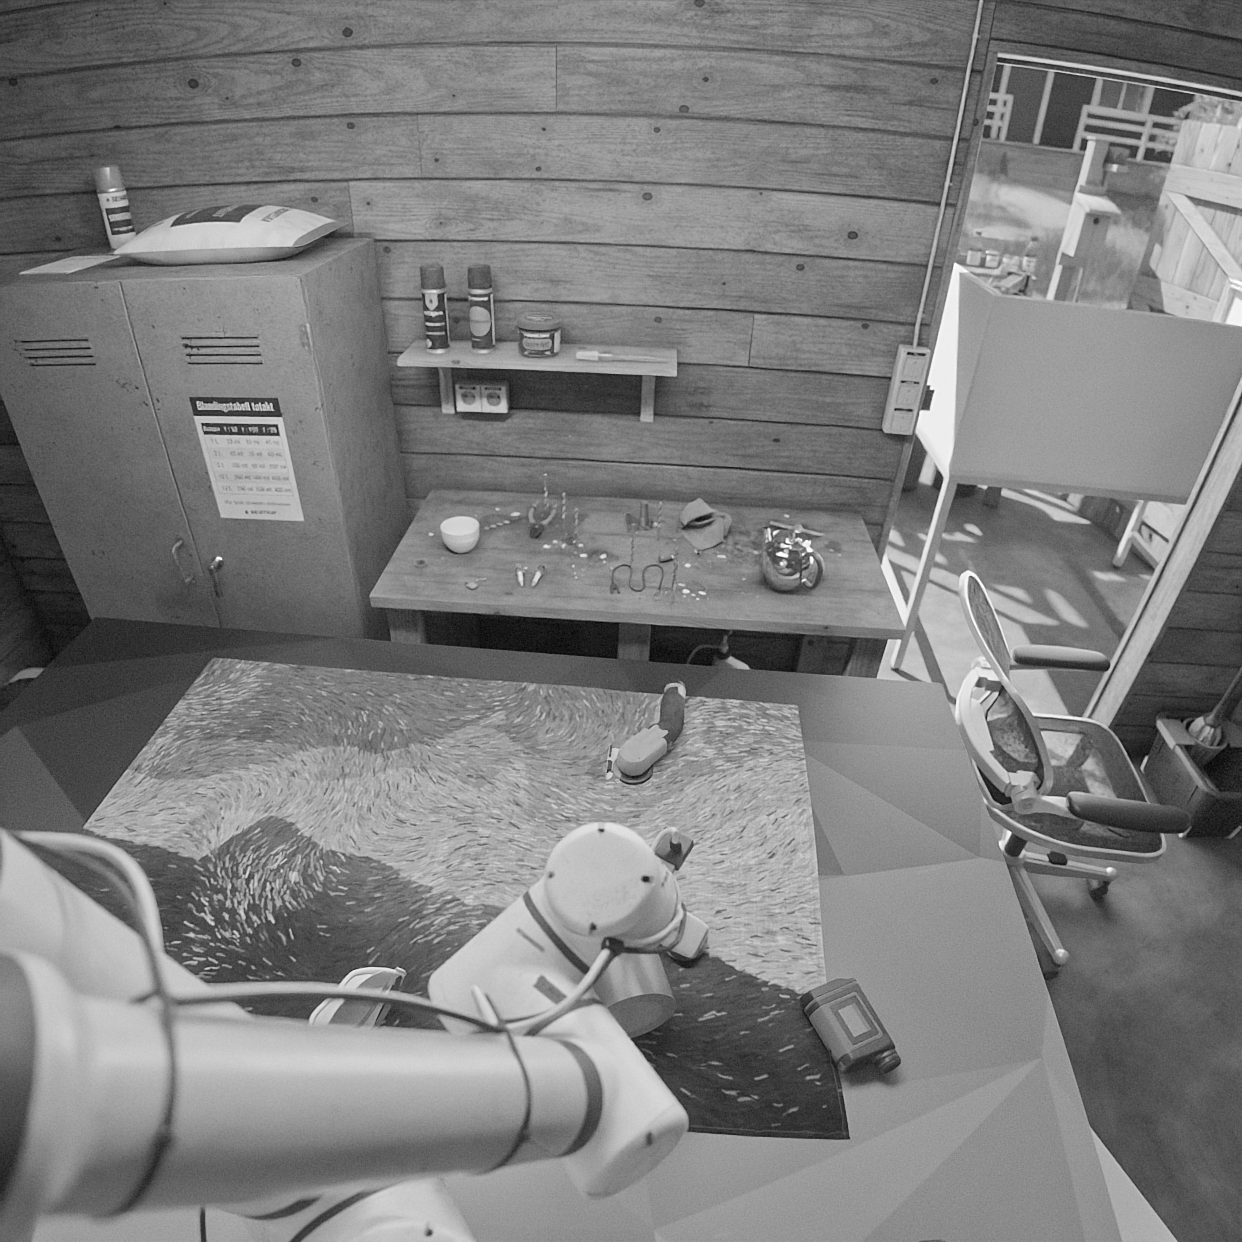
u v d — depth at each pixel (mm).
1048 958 1906
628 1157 525
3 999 236
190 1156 277
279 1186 318
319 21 1509
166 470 1699
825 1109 903
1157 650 2322
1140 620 2372
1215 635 2270
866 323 1822
